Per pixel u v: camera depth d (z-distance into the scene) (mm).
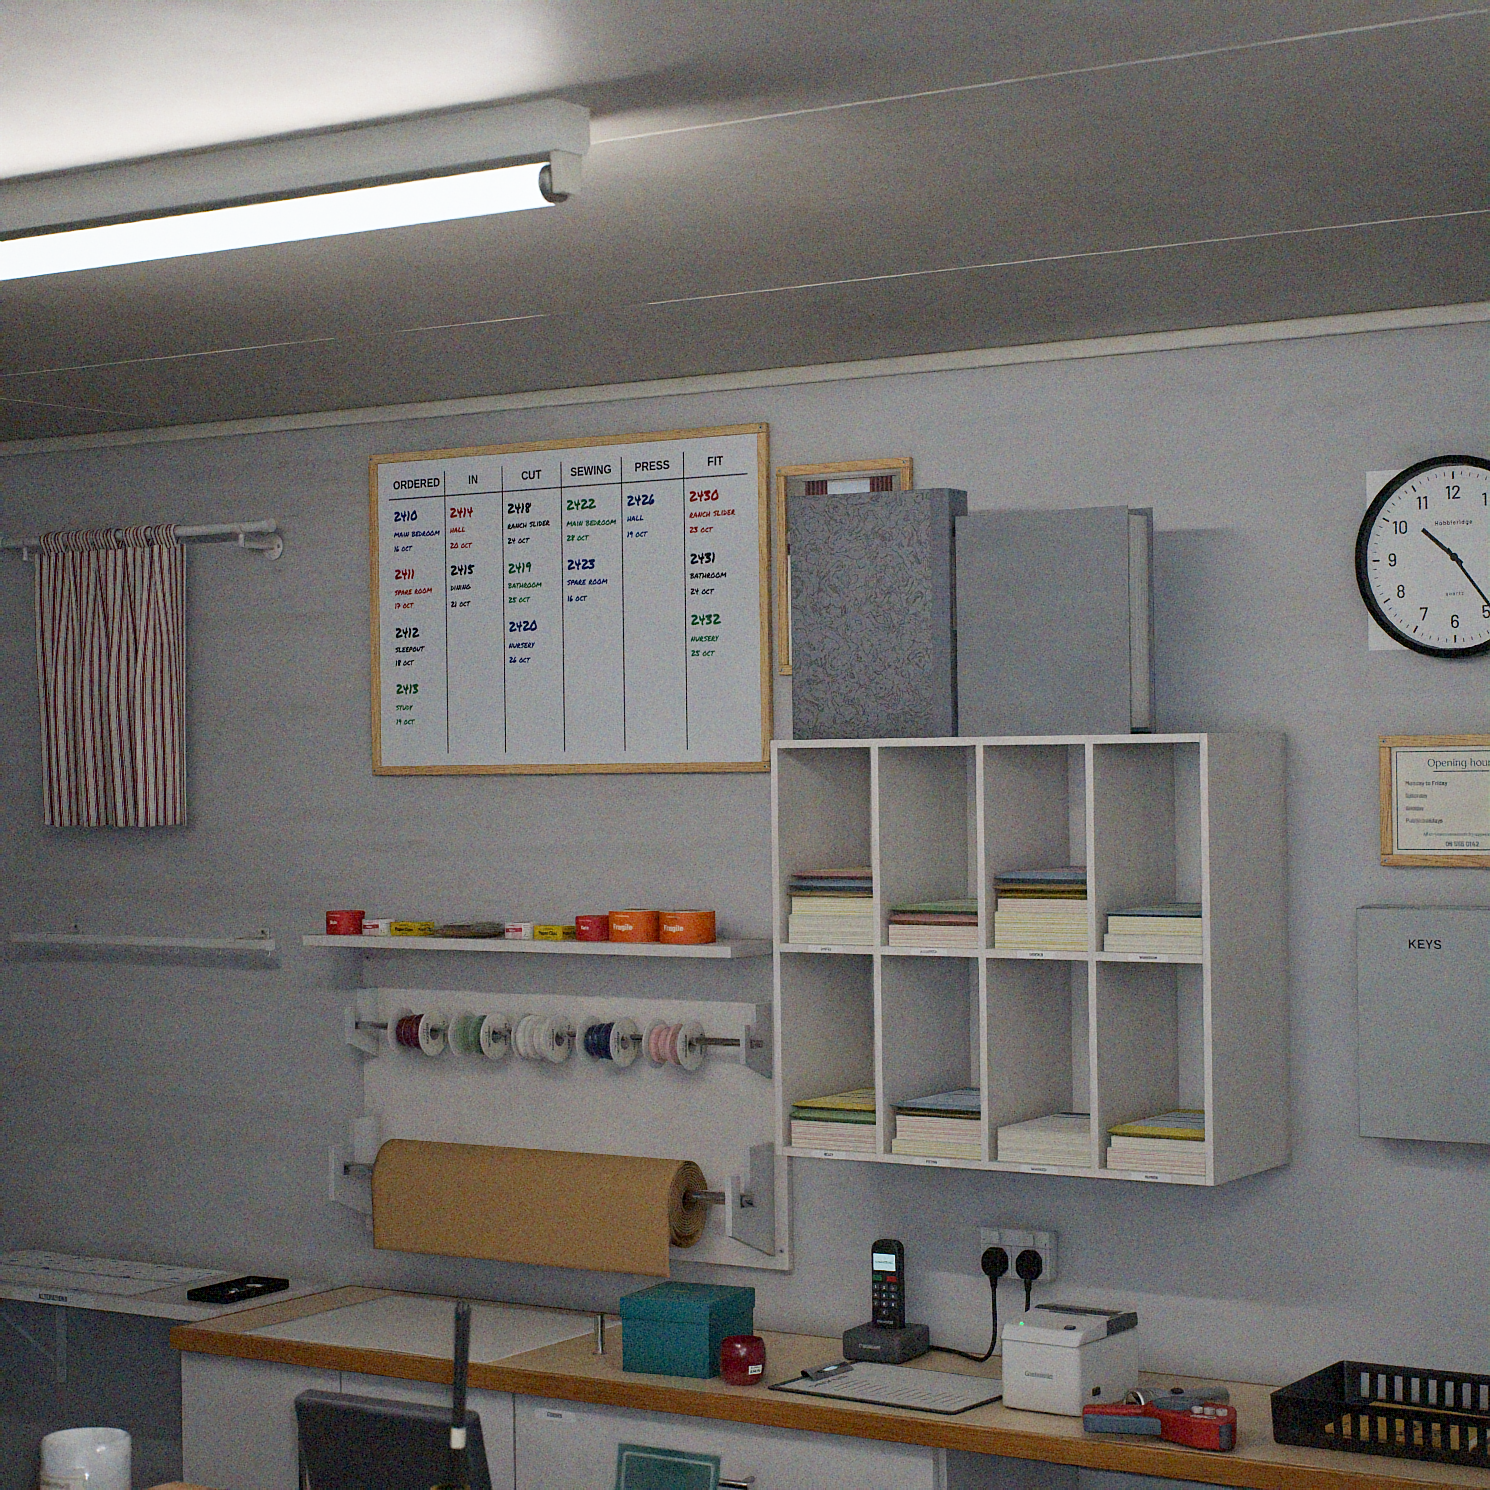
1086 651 4225
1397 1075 4147
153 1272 5374
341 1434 2858
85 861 5599
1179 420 4404
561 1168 4834
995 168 3160
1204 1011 4091
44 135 2931
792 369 4744
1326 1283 4284
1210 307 4175
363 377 4817
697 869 4862
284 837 5336
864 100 2823
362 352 4521
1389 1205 4234
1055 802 4460
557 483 5002
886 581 4399
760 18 2503
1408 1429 3858
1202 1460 3900
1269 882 4258
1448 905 4176
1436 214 3468
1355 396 4258
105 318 4142
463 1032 5004
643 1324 4464
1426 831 4196
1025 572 4285
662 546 4889
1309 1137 4298
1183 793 4396
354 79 2708
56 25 2496
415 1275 5179
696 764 4845
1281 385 4318
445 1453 2792
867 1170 4692
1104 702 4208
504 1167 4892
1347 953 4266
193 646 5452
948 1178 4615
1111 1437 4007
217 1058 5423
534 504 5028
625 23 2514
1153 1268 4430
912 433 4645
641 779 4921
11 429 5496
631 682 4922
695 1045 4794
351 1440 2853
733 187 3247
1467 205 3413
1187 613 4398
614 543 4940
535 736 5028
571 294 3982
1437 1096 4117
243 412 5277
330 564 5277
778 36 2567
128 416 5315
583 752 4975
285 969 5336
